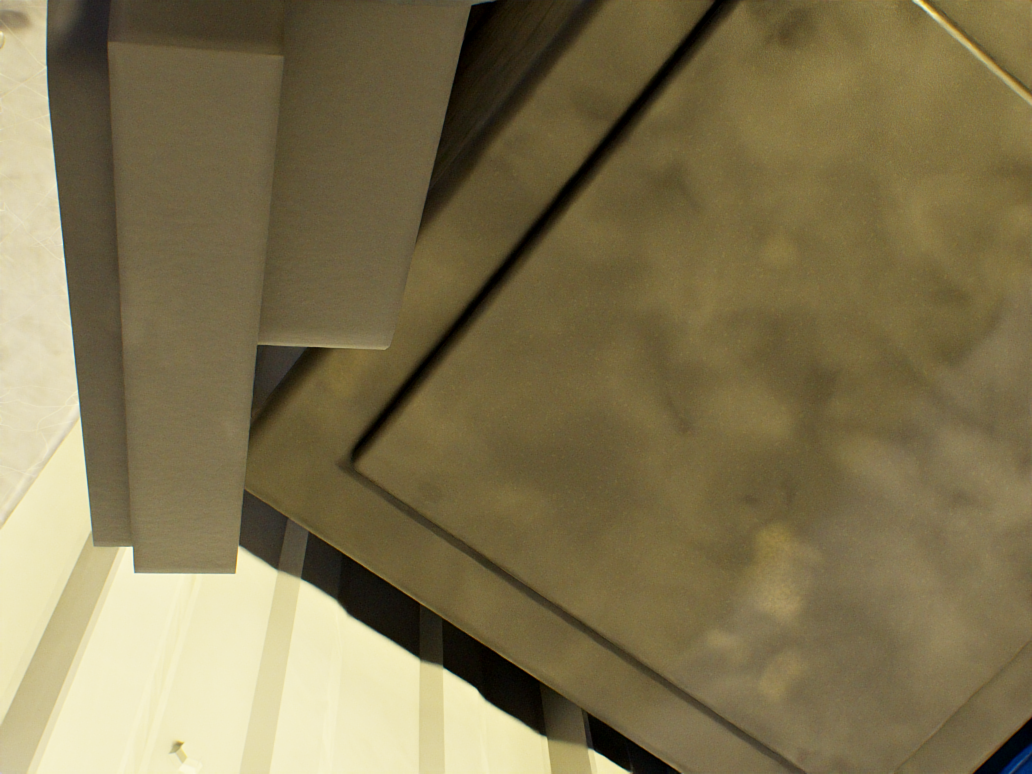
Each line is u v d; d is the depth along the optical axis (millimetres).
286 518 773
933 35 563
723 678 668
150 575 605
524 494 627
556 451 621
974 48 566
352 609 739
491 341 600
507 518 631
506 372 606
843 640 664
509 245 595
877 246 594
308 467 628
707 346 606
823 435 625
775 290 599
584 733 753
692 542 641
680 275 594
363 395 617
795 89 568
